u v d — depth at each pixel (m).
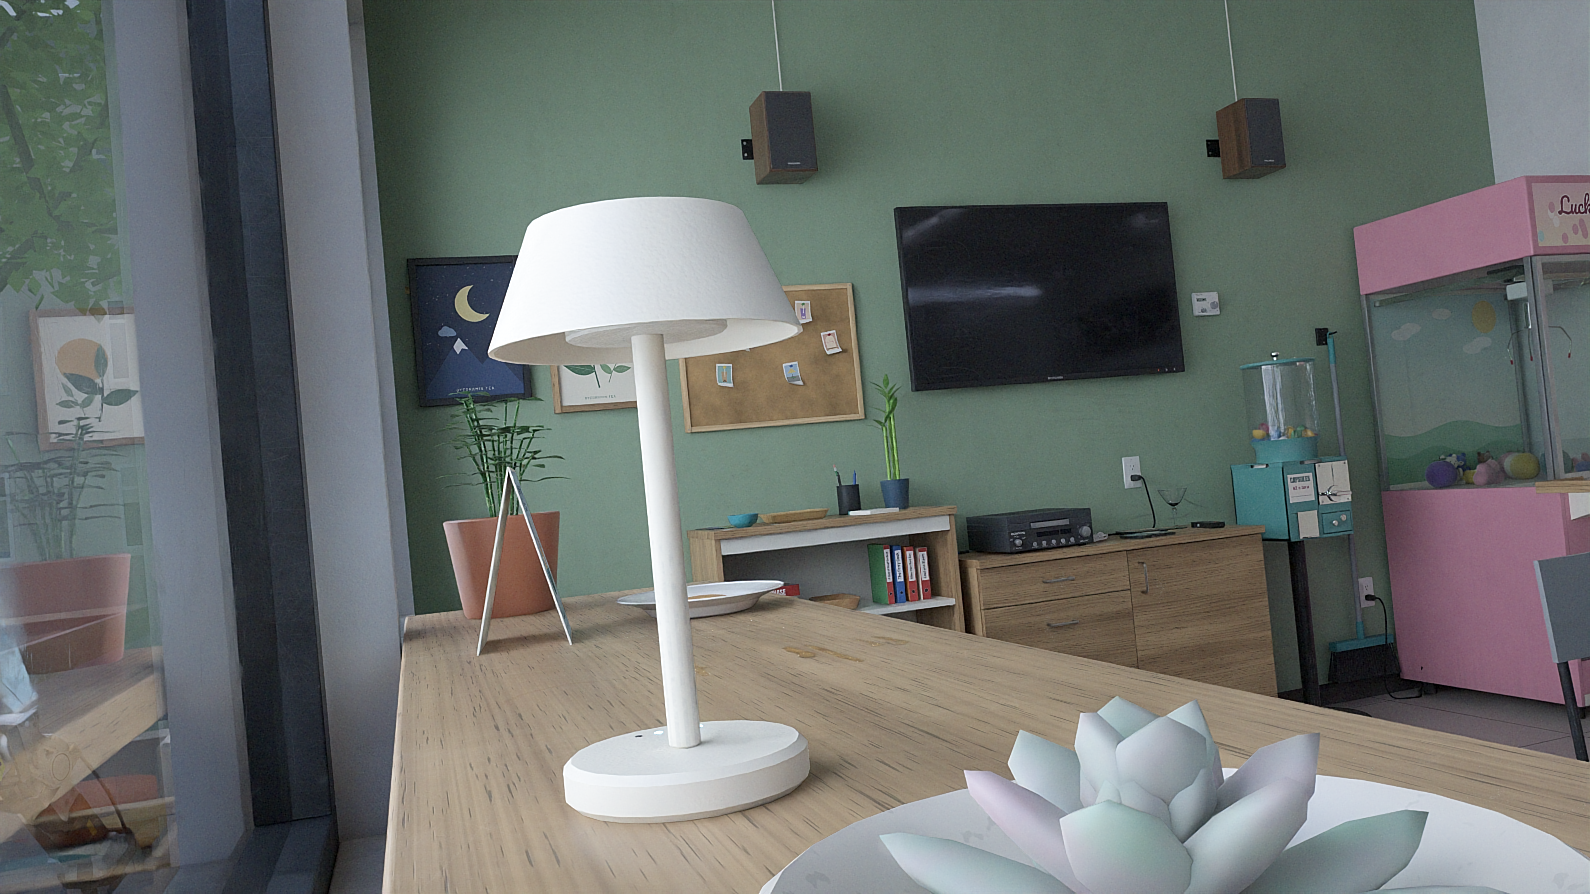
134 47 1.026
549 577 0.935
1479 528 4.369
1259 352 4.693
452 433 3.728
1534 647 4.188
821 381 4.103
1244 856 0.106
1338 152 4.868
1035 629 3.855
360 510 1.064
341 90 1.077
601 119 3.927
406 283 3.709
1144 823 0.104
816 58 4.175
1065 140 4.469
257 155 1.011
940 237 4.203
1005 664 0.641
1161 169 4.595
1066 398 4.413
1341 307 4.831
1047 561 3.881
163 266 1.024
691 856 0.356
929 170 4.288
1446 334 4.933
